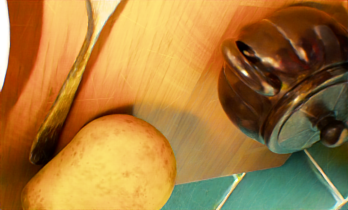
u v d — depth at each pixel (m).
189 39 0.279
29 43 0.231
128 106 0.302
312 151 0.460
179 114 0.334
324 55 0.256
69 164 0.265
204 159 0.401
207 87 0.324
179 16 0.261
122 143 0.263
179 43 0.278
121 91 0.288
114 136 0.263
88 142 0.264
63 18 0.229
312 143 0.304
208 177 0.430
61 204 0.266
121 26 0.249
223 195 0.580
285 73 0.257
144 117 0.318
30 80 0.250
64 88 0.253
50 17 0.225
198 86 0.318
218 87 0.298
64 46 0.242
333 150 0.439
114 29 0.248
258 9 0.285
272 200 0.509
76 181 0.264
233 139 0.396
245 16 0.285
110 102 0.291
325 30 0.262
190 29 0.273
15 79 0.245
